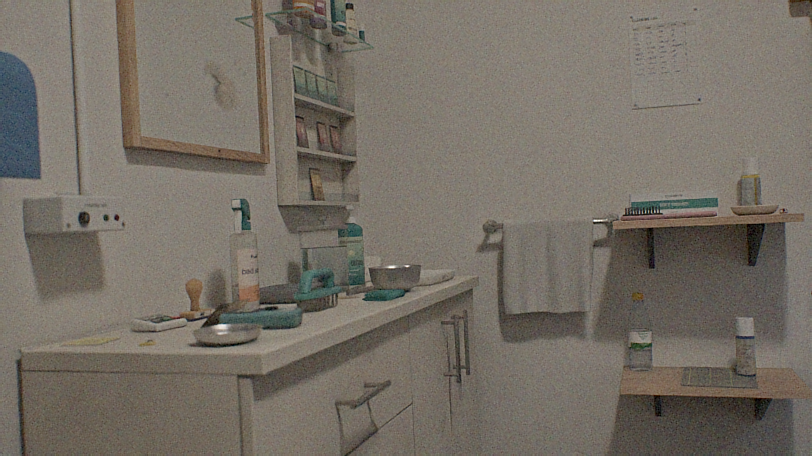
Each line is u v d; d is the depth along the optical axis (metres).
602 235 2.162
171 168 1.474
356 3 2.380
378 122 2.367
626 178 2.137
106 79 1.307
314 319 1.298
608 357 2.165
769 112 2.018
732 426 2.066
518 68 2.225
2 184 1.089
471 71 2.270
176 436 1.011
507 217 2.246
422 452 1.654
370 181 2.380
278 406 1.042
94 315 1.255
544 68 2.201
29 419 1.089
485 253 2.270
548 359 2.218
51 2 1.193
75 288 1.217
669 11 2.087
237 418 0.981
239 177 1.715
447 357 1.881
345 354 1.272
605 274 2.162
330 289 1.456
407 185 2.342
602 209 2.160
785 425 2.024
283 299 1.592
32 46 1.153
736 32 2.039
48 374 1.076
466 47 2.273
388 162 2.359
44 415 1.080
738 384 1.845
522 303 2.160
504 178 2.246
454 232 2.298
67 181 1.210
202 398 0.997
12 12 1.119
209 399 0.994
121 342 1.127
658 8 2.099
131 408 1.033
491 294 2.267
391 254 2.364
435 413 1.761
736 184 2.048
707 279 2.077
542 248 2.146
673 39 2.086
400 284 1.704
